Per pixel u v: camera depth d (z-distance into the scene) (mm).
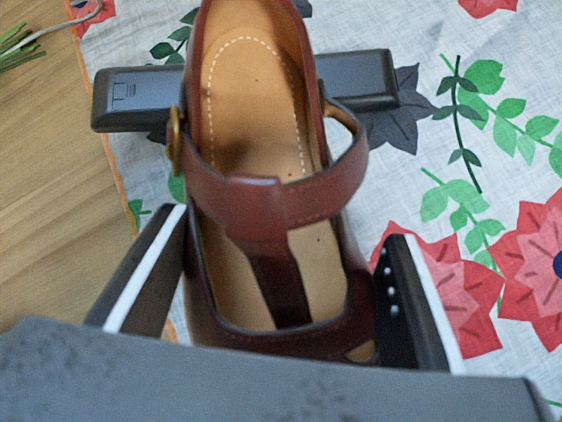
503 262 188
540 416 57
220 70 152
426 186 201
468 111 206
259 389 58
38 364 56
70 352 59
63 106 243
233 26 151
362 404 58
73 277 217
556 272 183
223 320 112
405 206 200
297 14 110
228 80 152
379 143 209
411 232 197
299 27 113
